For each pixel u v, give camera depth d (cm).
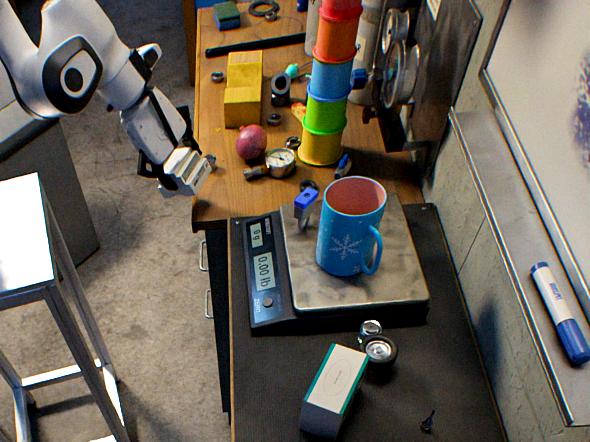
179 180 104.0
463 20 85.8
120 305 224.5
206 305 166.9
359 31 113.8
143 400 199.3
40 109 89.4
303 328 89.5
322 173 114.8
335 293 85.9
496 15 76.2
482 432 76.7
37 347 217.9
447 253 94.7
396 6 107.1
